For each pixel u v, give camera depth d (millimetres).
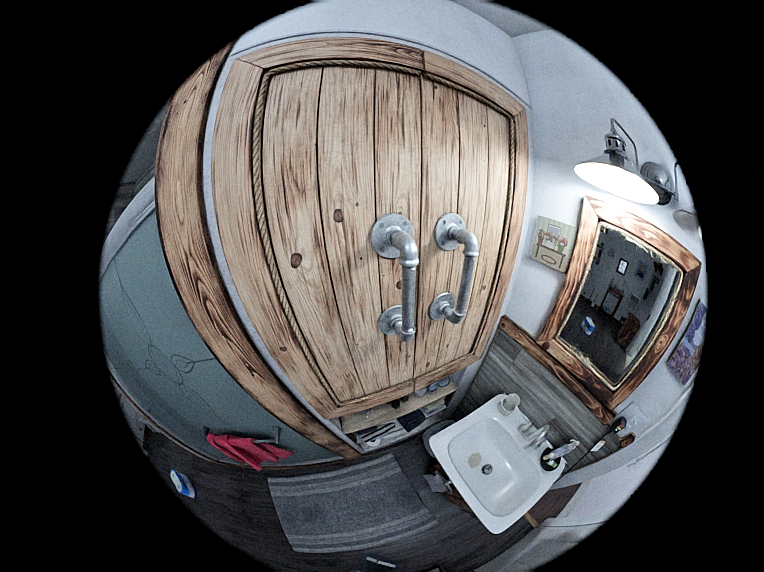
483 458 510
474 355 642
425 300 396
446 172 268
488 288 485
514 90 202
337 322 327
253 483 484
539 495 205
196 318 180
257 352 290
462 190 299
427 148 232
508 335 663
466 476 439
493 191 328
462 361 616
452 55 119
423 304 400
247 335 267
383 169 228
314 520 399
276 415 393
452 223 320
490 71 157
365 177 224
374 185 242
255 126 101
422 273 356
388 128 193
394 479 857
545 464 316
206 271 169
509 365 670
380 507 626
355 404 472
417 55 101
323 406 418
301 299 274
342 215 240
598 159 101
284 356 290
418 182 260
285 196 188
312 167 185
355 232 262
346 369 400
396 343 426
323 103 133
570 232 336
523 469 380
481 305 510
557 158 282
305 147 164
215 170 101
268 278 218
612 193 169
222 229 149
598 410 234
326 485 733
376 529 434
